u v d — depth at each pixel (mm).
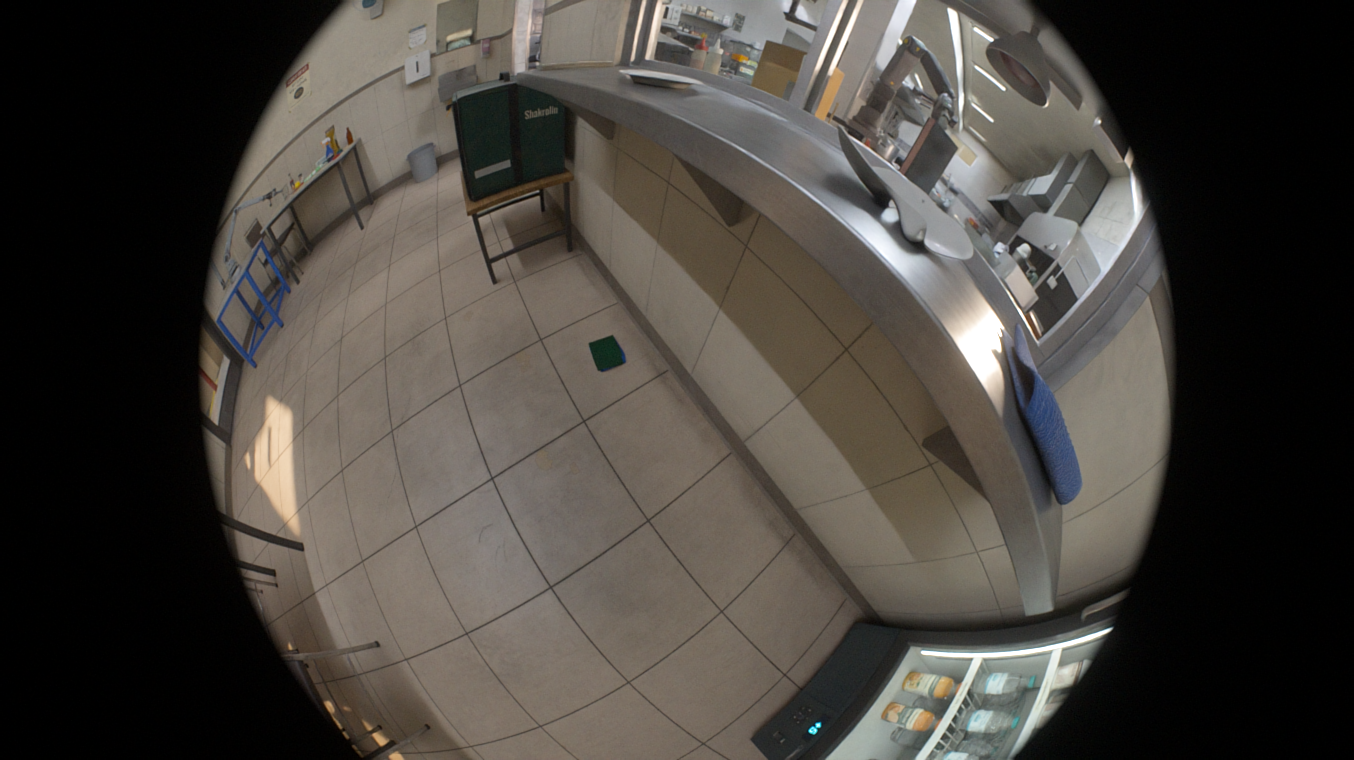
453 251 1213
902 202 178
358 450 599
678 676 592
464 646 447
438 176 1619
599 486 873
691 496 926
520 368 1002
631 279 1087
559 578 689
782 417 742
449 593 530
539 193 1399
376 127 831
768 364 701
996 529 283
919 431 420
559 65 434
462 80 1095
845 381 532
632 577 749
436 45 691
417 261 1120
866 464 560
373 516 521
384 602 375
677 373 1125
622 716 469
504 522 725
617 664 580
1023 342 149
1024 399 123
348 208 1085
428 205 1387
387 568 456
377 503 554
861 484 593
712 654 652
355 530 447
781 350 645
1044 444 95
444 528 637
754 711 531
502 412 902
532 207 1525
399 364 839
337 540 368
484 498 740
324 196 719
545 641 563
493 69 1348
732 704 546
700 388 1032
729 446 1041
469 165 694
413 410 782
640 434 996
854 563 716
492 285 1160
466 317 1043
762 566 843
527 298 1169
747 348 738
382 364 805
